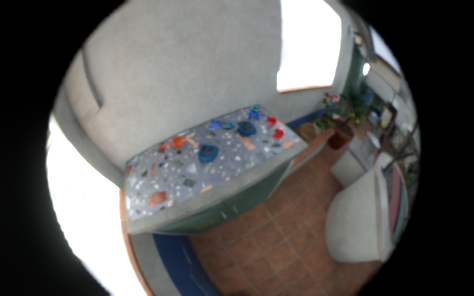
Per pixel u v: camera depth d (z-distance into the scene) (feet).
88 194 0.762
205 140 1.853
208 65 1.435
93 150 0.989
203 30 0.951
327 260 2.103
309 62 2.449
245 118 2.142
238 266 2.681
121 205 1.310
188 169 1.539
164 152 1.762
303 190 4.194
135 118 1.385
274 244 3.083
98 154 1.123
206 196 1.307
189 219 1.595
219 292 1.932
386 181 1.041
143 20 0.371
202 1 0.503
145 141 1.764
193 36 0.973
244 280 2.293
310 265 2.223
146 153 1.784
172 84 1.387
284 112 3.205
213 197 1.297
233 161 1.577
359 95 2.635
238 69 1.698
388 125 5.293
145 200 1.249
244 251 3.035
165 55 1.007
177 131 2.024
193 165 1.574
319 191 4.045
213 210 1.776
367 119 7.463
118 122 1.214
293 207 3.835
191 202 1.263
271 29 1.205
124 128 1.350
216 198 1.288
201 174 1.483
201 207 1.239
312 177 4.490
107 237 0.715
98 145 1.114
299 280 1.902
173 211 1.188
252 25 1.085
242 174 1.460
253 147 1.703
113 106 1.002
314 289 1.316
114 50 0.442
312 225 3.251
